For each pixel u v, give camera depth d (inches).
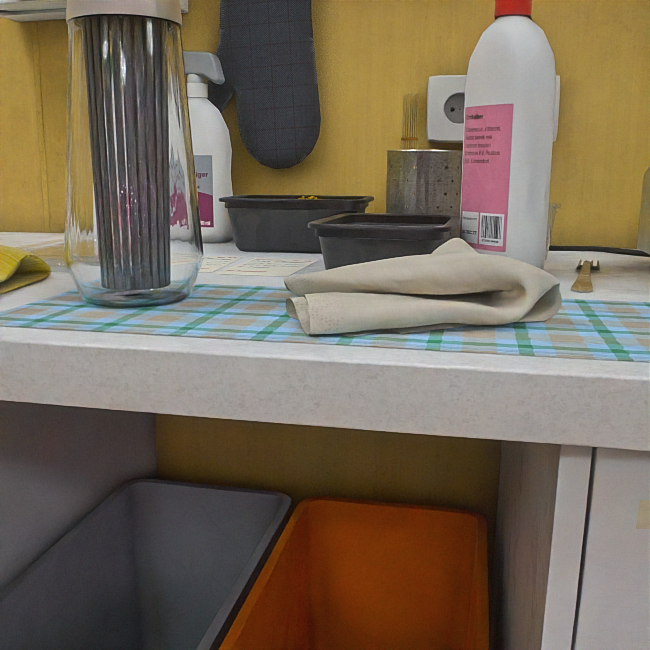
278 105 38.93
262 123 39.31
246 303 21.74
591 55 36.68
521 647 22.18
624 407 14.60
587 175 37.98
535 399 14.93
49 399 17.28
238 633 27.50
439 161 34.37
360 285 20.02
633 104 36.78
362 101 39.47
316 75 38.56
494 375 14.99
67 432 36.04
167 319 19.40
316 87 38.64
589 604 16.70
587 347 16.67
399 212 35.45
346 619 39.96
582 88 37.11
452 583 38.29
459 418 15.34
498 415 15.16
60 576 33.58
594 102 37.14
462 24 37.60
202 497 40.31
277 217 34.11
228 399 16.32
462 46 37.84
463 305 17.93
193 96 37.84
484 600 29.73
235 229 34.77
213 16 40.07
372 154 39.99
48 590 32.61
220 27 38.95
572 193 38.33
